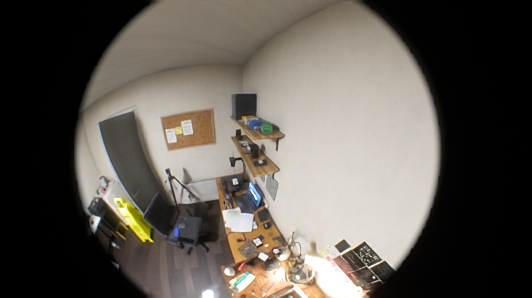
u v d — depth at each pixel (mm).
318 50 328
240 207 1222
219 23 359
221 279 785
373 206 229
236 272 559
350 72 249
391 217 148
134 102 870
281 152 800
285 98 649
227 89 1409
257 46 737
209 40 550
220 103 1462
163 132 1255
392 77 115
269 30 469
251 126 797
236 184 1561
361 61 190
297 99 554
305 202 605
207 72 1192
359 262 196
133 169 888
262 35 542
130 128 874
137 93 844
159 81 951
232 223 1013
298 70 485
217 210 1911
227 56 953
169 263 757
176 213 1655
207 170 1824
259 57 834
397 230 105
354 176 319
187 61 874
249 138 1440
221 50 777
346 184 353
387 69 118
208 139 1602
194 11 196
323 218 467
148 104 1005
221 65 1216
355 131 300
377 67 148
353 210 311
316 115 462
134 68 470
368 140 257
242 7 240
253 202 1301
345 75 272
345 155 354
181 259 902
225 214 1120
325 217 455
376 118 215
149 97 973
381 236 159
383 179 206
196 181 1756
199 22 302
